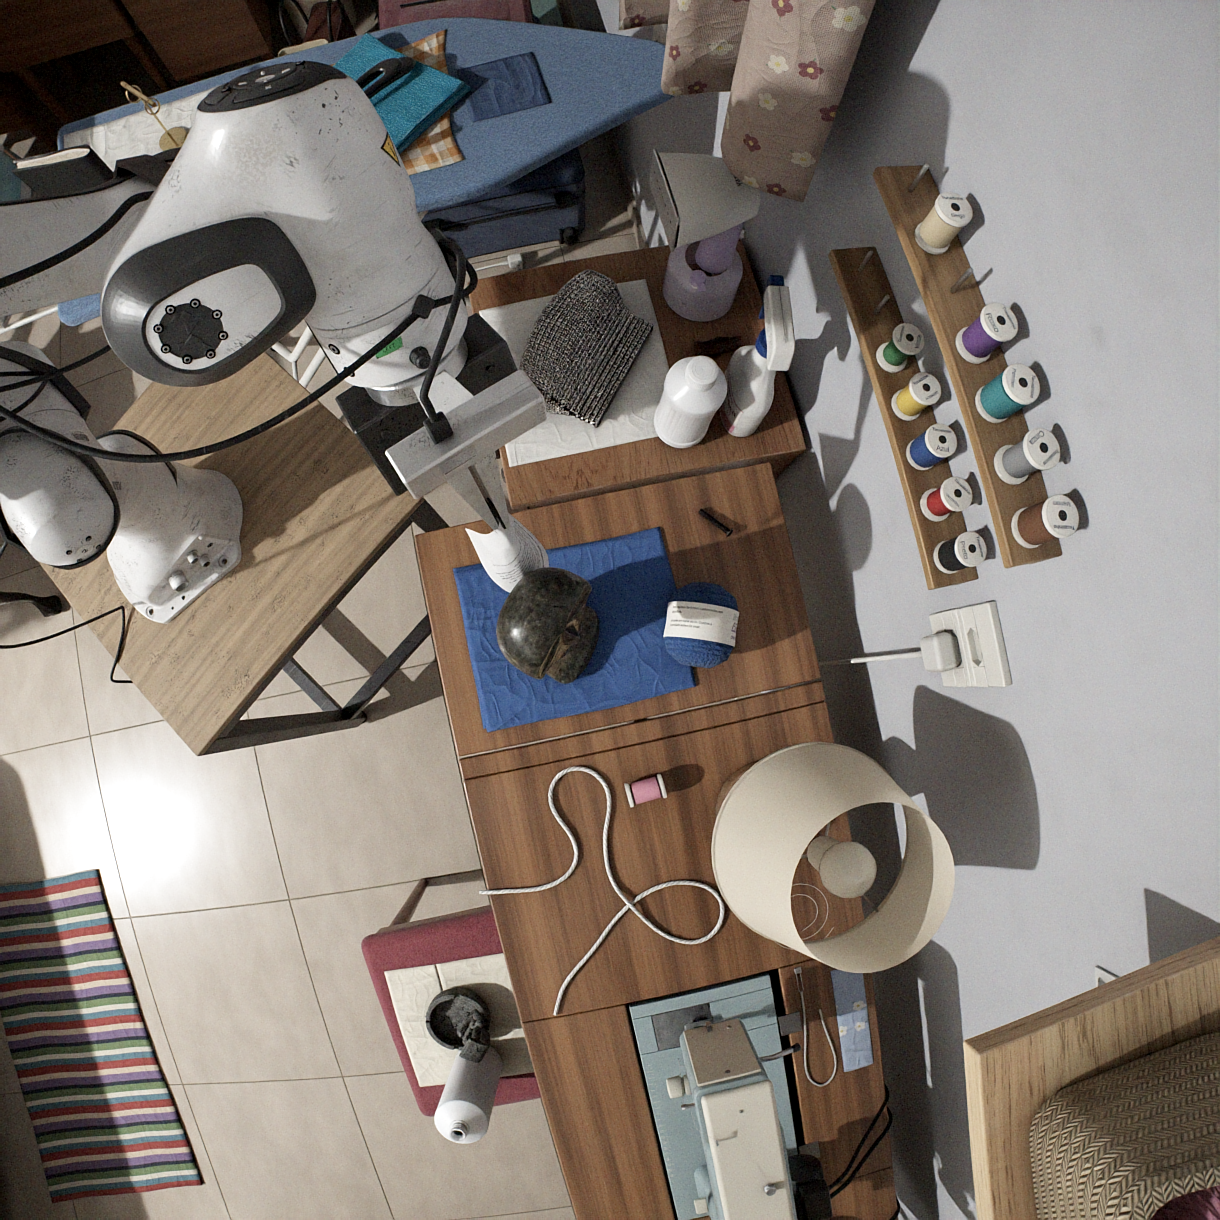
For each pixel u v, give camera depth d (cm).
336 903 160.1
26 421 29.7
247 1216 154.5
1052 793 52.9
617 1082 84.0
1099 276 35.3
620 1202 82.8
